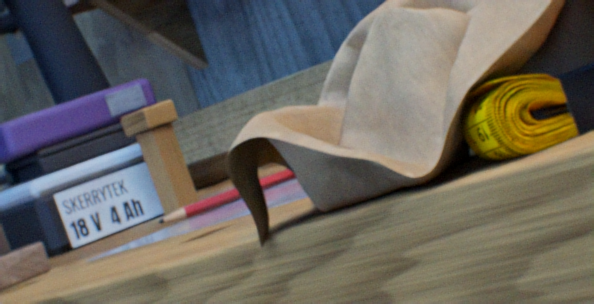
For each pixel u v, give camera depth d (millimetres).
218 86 1671
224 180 1379
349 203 592
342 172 570
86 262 877
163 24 1642
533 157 532
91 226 1097
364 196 587
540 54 585
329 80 666
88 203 1098
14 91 1914
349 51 660
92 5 1660
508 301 539
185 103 1713
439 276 558
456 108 542
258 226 604
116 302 687
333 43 1546
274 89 1531
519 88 543
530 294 532
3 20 1766
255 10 1606
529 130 544
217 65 1664
